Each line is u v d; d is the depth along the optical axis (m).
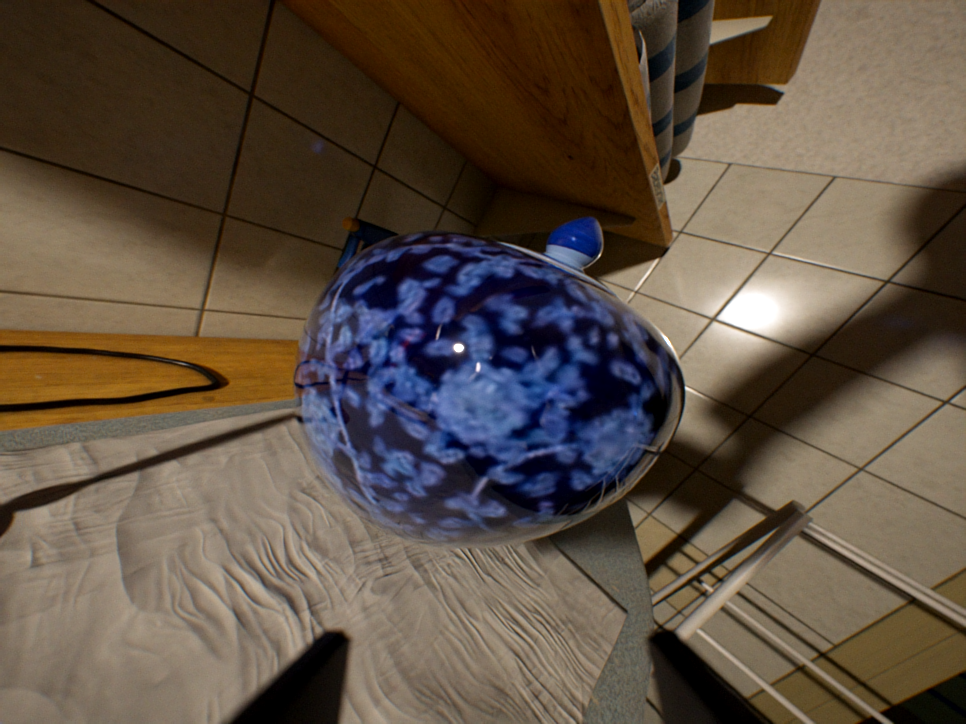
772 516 0.352
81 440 0.211
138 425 0.238
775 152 0.521
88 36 0.247
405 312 0.129
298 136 0.371
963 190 0.416
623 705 0.190
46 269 0.302
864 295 0.465
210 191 0.348
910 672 0.435
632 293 0.643
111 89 0.268
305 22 0.317
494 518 0.141
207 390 0.328
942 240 0.425
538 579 0.248
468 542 0.163
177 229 0.348
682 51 0.328
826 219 0.487
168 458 0.222
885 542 0.451
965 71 0.416
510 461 0.125
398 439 0.128
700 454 0.576
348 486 0.156
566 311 0.131
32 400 0.245
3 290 0.292
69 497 0.178
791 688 0.503
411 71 0.326
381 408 0.128
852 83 0.473
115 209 0.309
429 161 0.501
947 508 0.421
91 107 0.266
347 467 0.147
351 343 0.136
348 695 0.148
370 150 0.433
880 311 0.456
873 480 0.458
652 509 0.619
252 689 0.138
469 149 0.484
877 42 0.460
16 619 0.131
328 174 0.416
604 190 0.425
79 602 0.142
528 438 0.123
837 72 0.482
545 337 0.123
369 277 0.146
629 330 0.143
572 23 0.192
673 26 0.270
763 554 0.323
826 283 0.487
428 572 0.218
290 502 0.227
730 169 0.555
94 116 0.270
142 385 0.302
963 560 0.414
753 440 0.534
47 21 0.233
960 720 1.195
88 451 0.205
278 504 0.222
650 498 0.621
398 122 0.436
